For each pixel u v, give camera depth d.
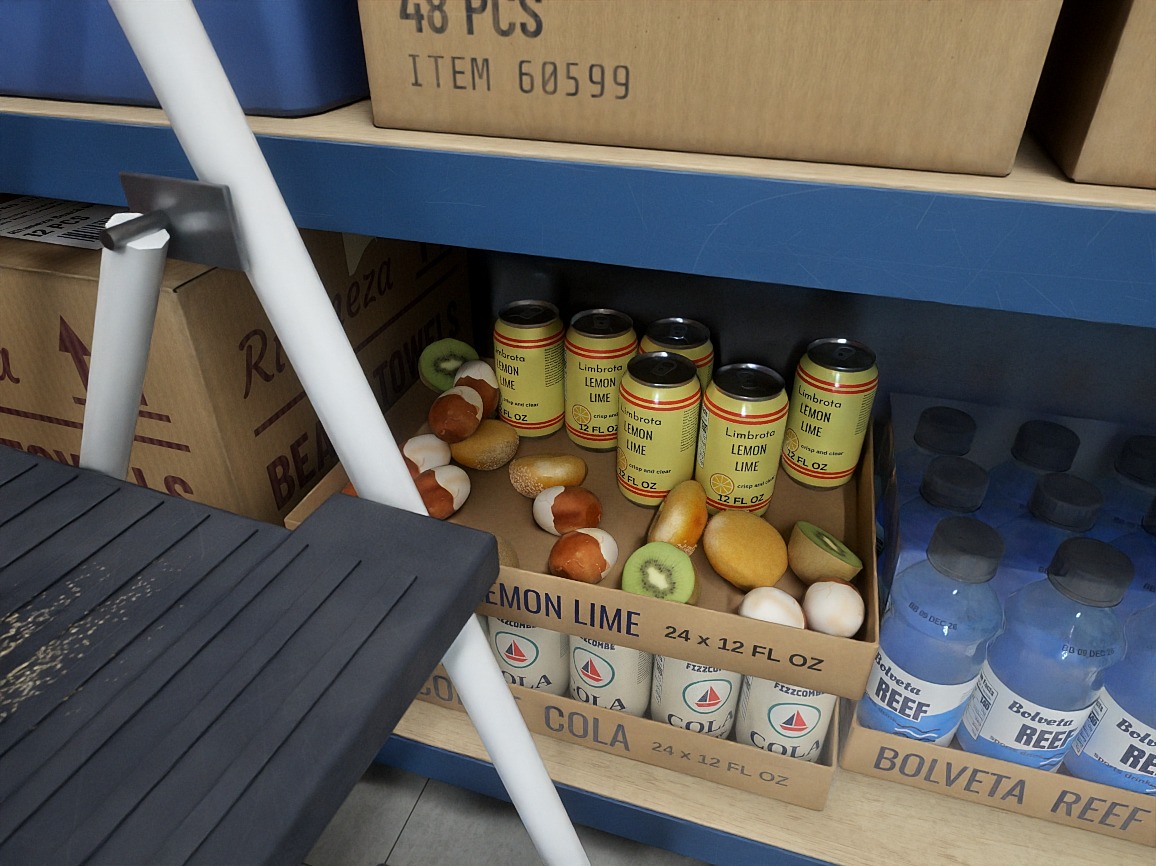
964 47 0.283
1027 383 0.817
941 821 0.563
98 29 0.386
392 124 0.365
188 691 0.220
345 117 0.390
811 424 0.635
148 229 0.248
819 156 0.317
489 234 0.356
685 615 0.497
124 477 0.335
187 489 0.564
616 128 0.335
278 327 0.270
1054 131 0.327
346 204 0.370
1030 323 0.784
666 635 0.512
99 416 0.297
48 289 0.495
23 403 0.569
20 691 0.220
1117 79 0.274
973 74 0.286
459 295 0.842
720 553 0.551
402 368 0.747
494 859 0.638
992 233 0.293
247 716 0.213
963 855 0.542
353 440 0.288
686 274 0.865
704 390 0.663
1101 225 0.281
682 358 0.619
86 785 0.196
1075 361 0.790
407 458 0.647
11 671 0.224
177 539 0.272
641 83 0.322
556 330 0.680
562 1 0.315
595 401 0.680
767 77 0.307
